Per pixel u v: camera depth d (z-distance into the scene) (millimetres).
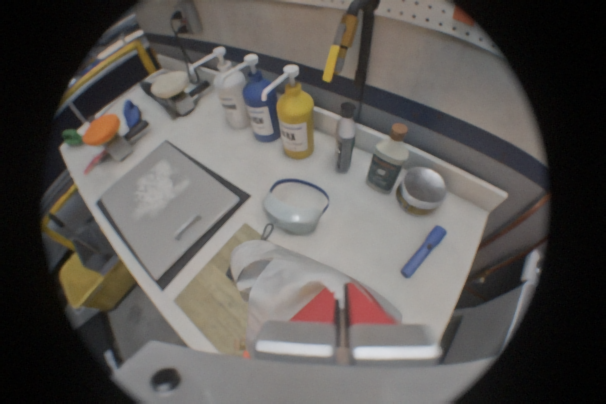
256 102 613
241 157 727
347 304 84
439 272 485
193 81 1029
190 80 1038
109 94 2124
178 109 837
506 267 659
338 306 83
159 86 763
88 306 1117
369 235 549
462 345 617
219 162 725
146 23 950
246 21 619
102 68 1003
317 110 692
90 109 2033
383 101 553
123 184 694
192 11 688
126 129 890
